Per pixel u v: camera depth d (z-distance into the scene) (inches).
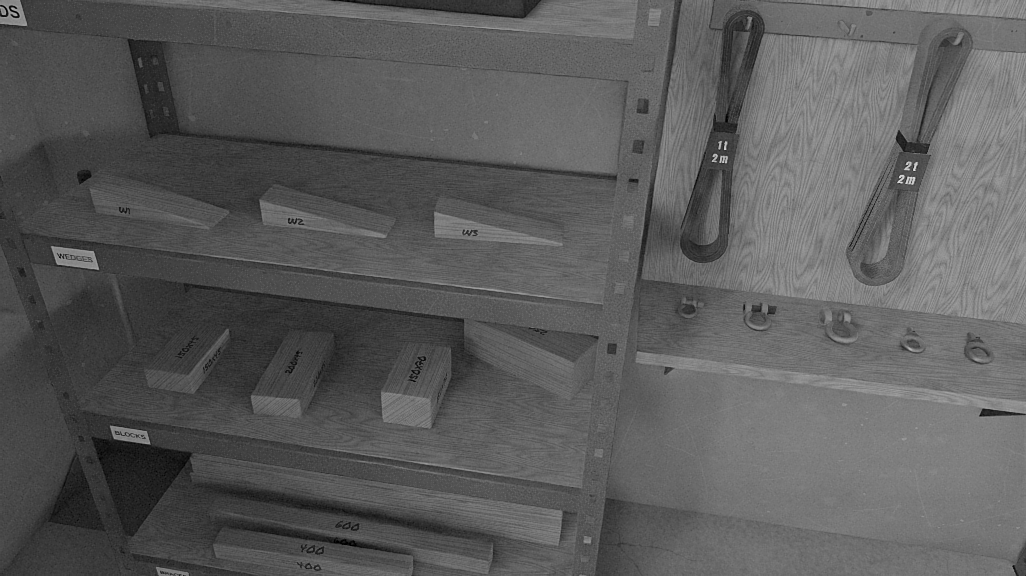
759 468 69.56
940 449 65.09
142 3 37.11
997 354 53.70
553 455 52.03
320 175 54.67
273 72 57.54
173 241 46.22
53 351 50.40
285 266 44.33
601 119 55.13
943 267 55.81
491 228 47.00
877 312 57.64
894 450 65.96
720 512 73.22
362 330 63.22
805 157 53.33
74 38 58.87
